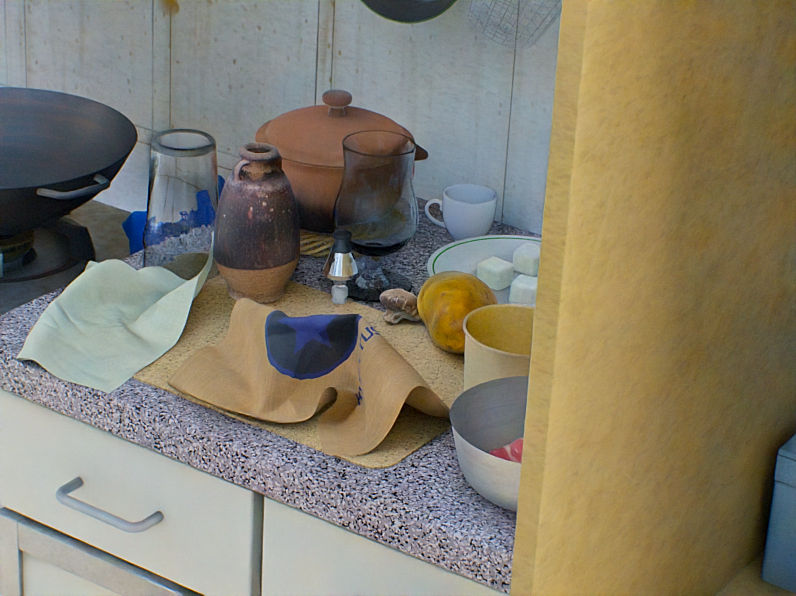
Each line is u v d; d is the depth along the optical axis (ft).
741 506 5.658
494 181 7.899
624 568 5.077
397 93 8.025
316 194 7.399
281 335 6.385
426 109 7.971
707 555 5.544
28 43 9.087
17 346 6.773
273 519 6.292
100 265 6.921
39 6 8.975
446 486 6.087
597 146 4.293
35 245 8.072
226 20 8.398
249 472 6.246
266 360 6.412
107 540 6.766
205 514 6.458
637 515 5.050
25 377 6.691
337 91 7.555
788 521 5.648
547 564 4.684
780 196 5.243
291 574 6.326
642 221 4.586
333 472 6.128
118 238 8.045
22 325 6.916
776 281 5.391
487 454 5.763
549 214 4.299
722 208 4.948
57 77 9.054
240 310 6.653
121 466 6.608
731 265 5.099
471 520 5.919
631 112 4.382
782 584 5.727
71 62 8.975
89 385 6.543
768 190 5.162
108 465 6.642
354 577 6.176
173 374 6.469
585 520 4.793
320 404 6.325
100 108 8.108
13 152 8.165
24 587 7.128
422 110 7.984
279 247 7.011
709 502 5.442
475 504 6.001
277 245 7.004
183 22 8.533
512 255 7.544
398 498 6.010
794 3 4.959
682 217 4.764
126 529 6.496
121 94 8.868
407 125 8.049
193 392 6.417
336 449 6.217
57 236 8.147
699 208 4.832
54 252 8.027
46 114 8.205
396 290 7.021
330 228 7.515
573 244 4.330
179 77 8.645
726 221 4.991
